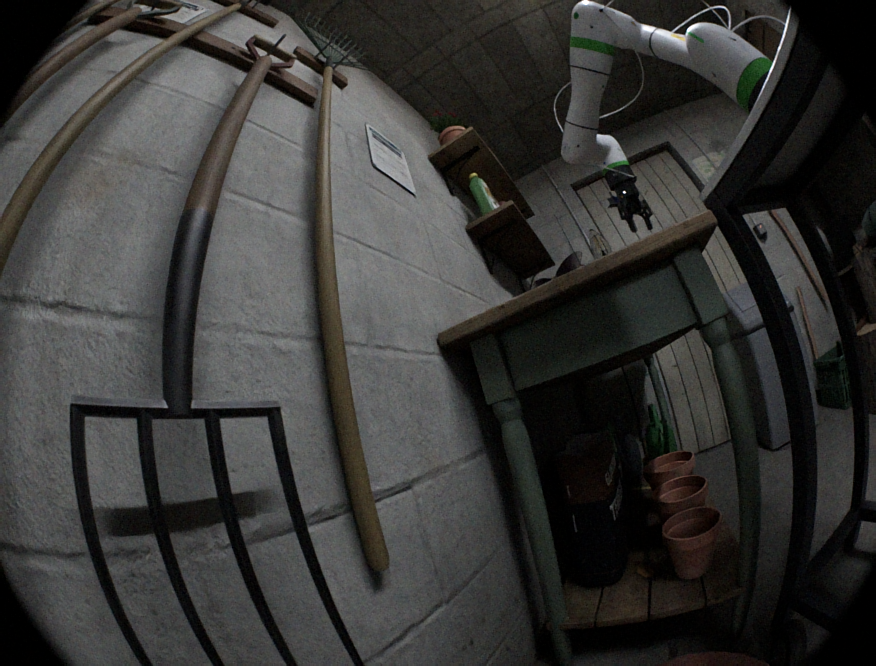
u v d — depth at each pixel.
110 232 0.152
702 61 0.186
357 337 0.404
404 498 0.362
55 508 0.057
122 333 0.158
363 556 0.276
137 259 0.179
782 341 0.224
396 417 0.407
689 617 0.308
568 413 1.358
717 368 0.328
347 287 0.422
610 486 0.531
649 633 0.339
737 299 0.960
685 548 0.337
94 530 0.064
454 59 1.030
